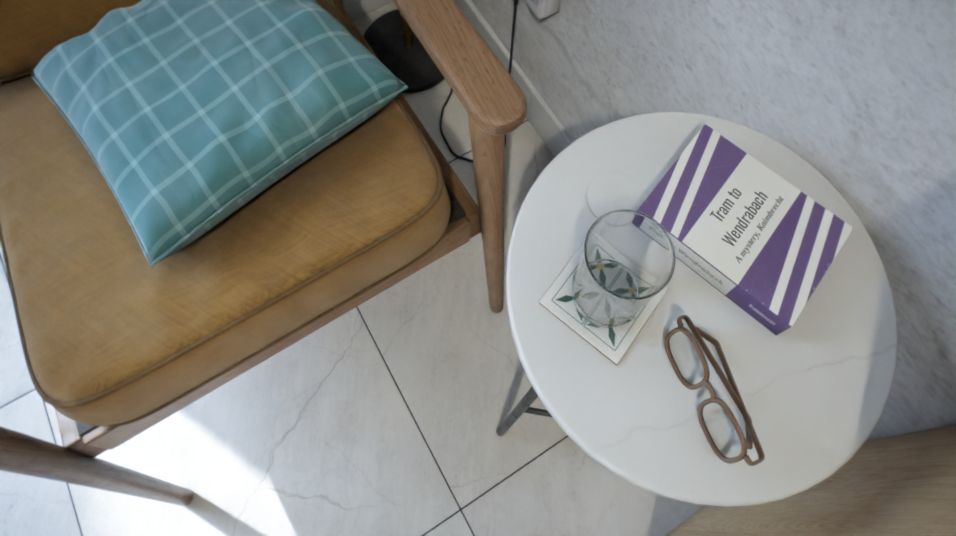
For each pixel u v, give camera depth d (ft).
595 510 3.297
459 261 3.839
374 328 3.667
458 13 2.138
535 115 4.096
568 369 1.752
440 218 2.407
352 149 2.405
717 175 1.890
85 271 2.194
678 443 1.677
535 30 3.592
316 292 2.262
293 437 3.420
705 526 2.898
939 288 1.935
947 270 1.881
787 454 1.670
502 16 3.911
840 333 1.803
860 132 1.926
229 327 2.130
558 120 3.879
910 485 1.857
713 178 1.886
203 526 3.240
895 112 1.792
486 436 3.438
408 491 3.321
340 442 3.414
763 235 1.814
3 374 3.533
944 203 1.788
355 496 3.308
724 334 1.797
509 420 3.040
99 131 2.083
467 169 4.092
